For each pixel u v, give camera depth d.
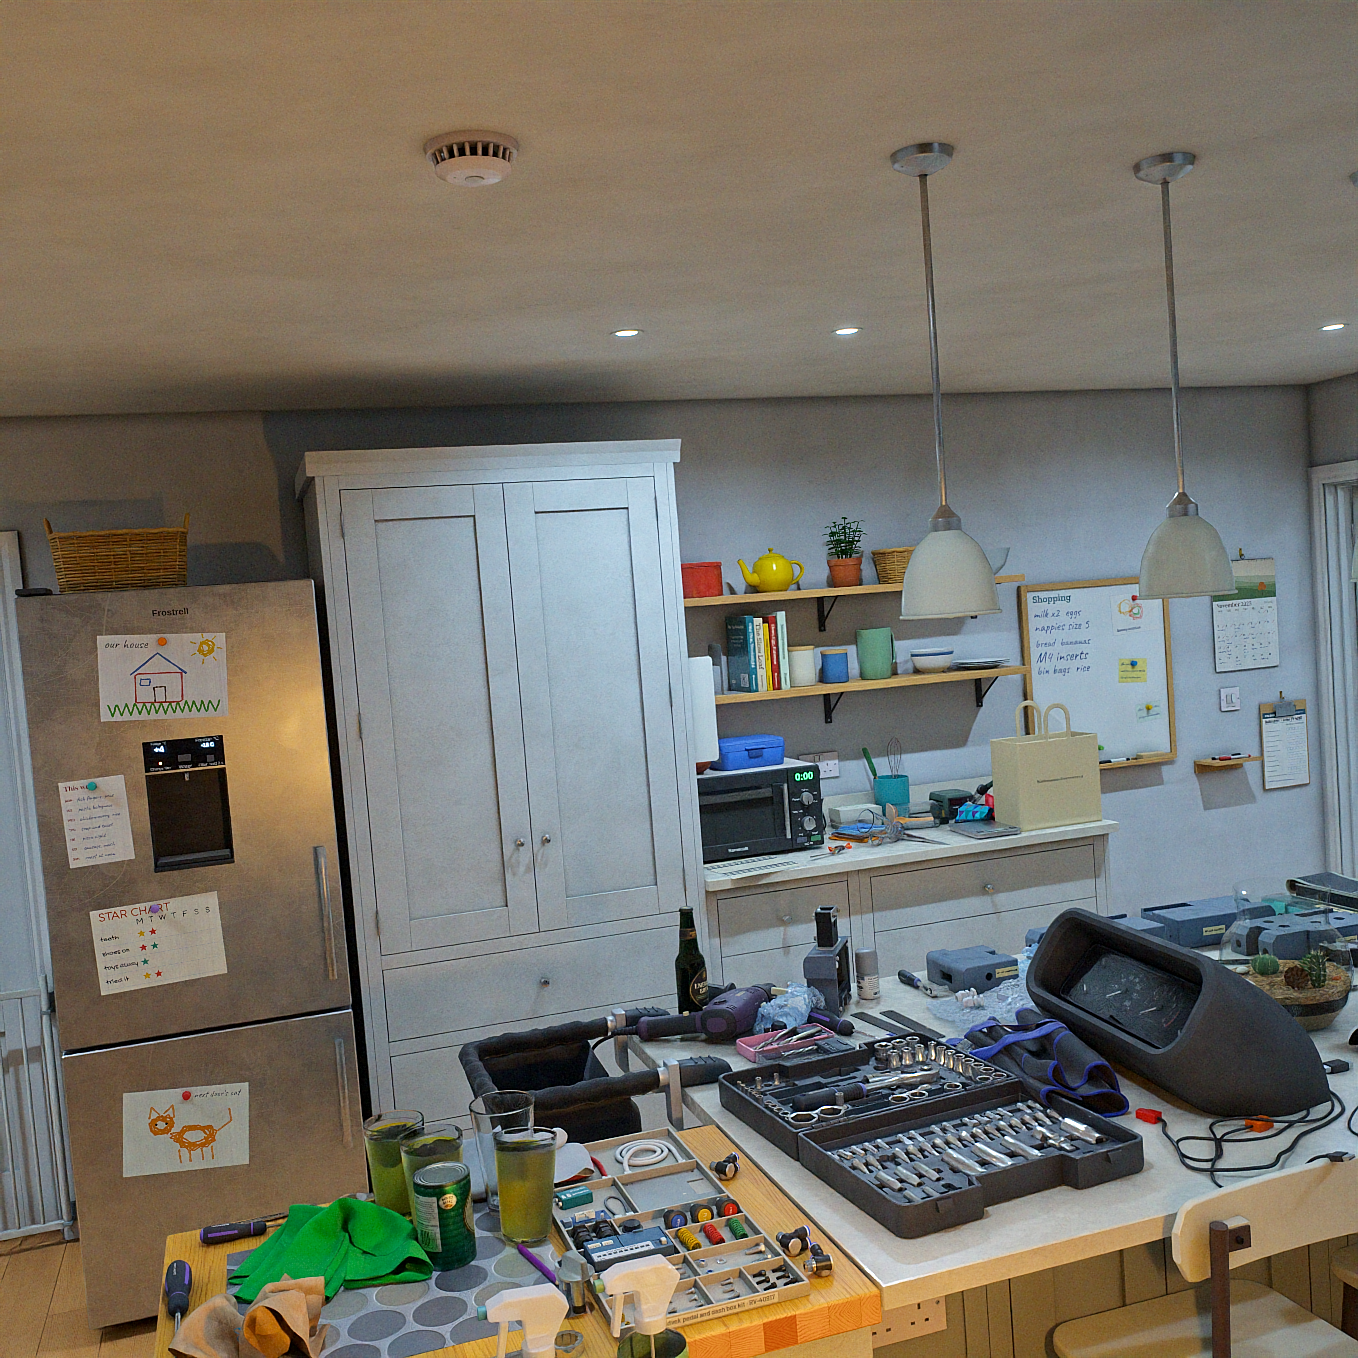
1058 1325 1.996
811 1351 1.549
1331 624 5.259
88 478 3.903
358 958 3.596
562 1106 2.163
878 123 1.969
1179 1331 1.871
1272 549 5.240
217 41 1.537
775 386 4.319
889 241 2.638
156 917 3.336
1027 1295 1.968
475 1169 1.882
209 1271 1.711
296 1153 3.461
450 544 3.646
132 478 3.940
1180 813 5.143
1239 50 1.795
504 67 1.669
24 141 1.791
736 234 2.505
